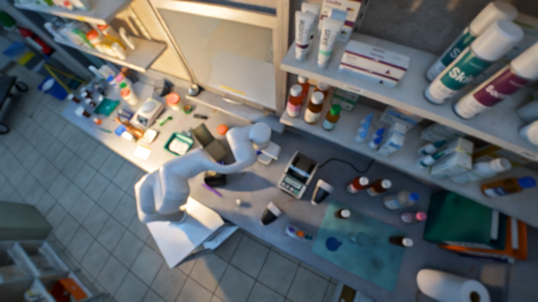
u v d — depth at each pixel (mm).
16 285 1169
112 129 1166
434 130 503
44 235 1811
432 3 318
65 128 2431
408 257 739
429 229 741
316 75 391
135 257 1682
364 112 611
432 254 731
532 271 526
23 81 3060
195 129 878
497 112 314
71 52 1876
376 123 591
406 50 393
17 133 2527
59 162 2211
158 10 662
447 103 332
